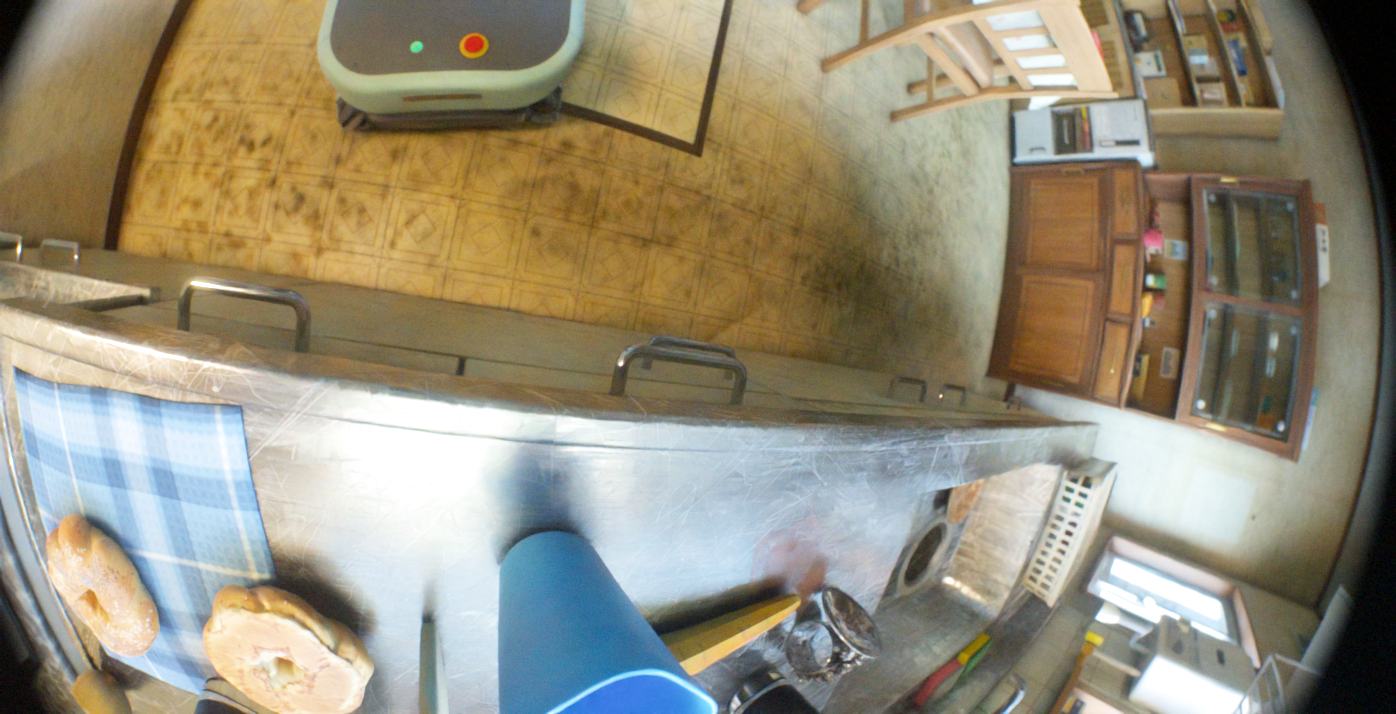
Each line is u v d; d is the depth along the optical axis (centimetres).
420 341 32.1
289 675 10.9
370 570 14.8
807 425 23.8
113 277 19.5
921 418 34.0
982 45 89.6
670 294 106.1
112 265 24.4
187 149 47.5
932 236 151.0
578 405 18.3
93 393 6.9
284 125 59.5
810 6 104.3
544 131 86.2
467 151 79.9
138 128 36.7
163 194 46.2
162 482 9.3
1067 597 82.5
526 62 58.8
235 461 11.4
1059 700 41.6
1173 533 99.9
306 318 19.4
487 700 18.1
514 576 15.1
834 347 133.9
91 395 6.8
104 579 5.4
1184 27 72.2
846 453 26.2
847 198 127.0
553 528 18.4
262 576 12.1
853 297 134.4
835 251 127.8
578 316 97.2
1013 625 69.8
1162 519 108.0
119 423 7.9
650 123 96.1
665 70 94.9
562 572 14.5
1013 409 90.9
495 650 18.0
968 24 85.4
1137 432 132.0
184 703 8.3
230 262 59.1
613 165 94.4
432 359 27.0
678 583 22.1
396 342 29.4
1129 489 129.9
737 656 25.9
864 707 44.6
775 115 110.7
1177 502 102.5
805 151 117.1
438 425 15.2
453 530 16.4
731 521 22.9
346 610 14.3
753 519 23.6
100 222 32.7
